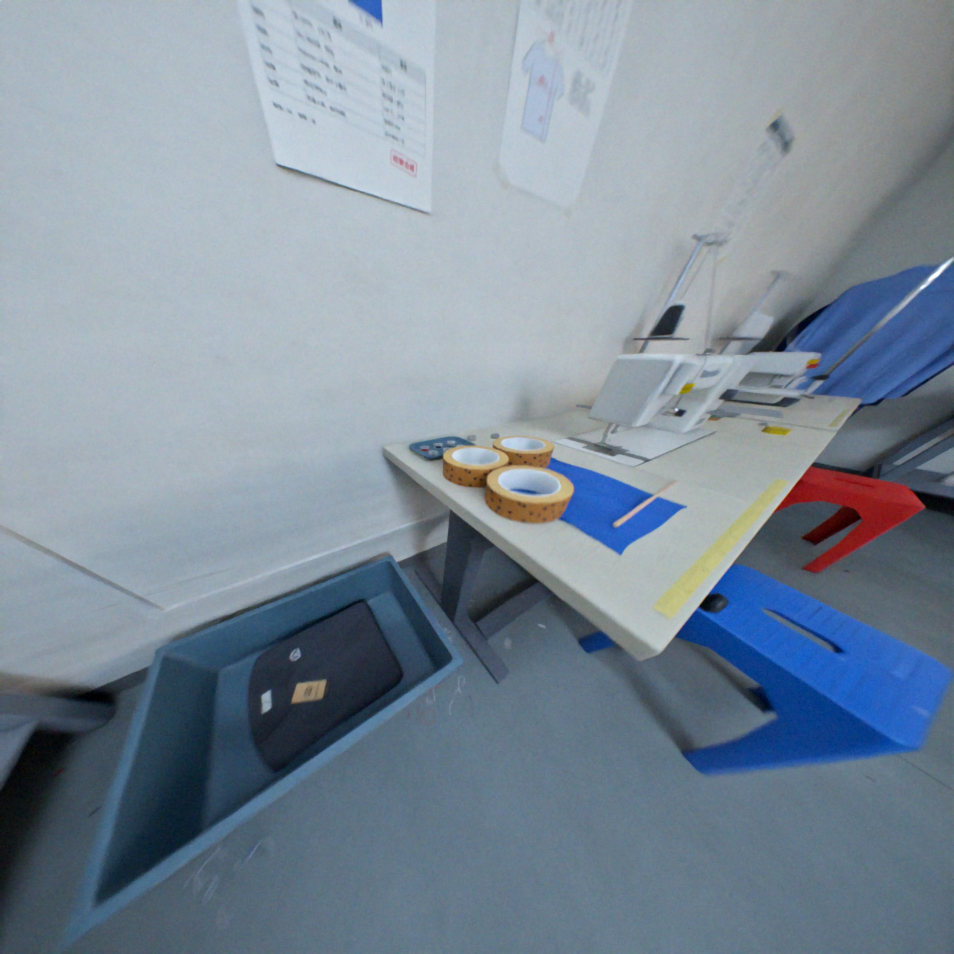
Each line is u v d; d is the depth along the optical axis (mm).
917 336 1134
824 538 1100
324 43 249
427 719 596
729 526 317
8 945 369
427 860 431
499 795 495
